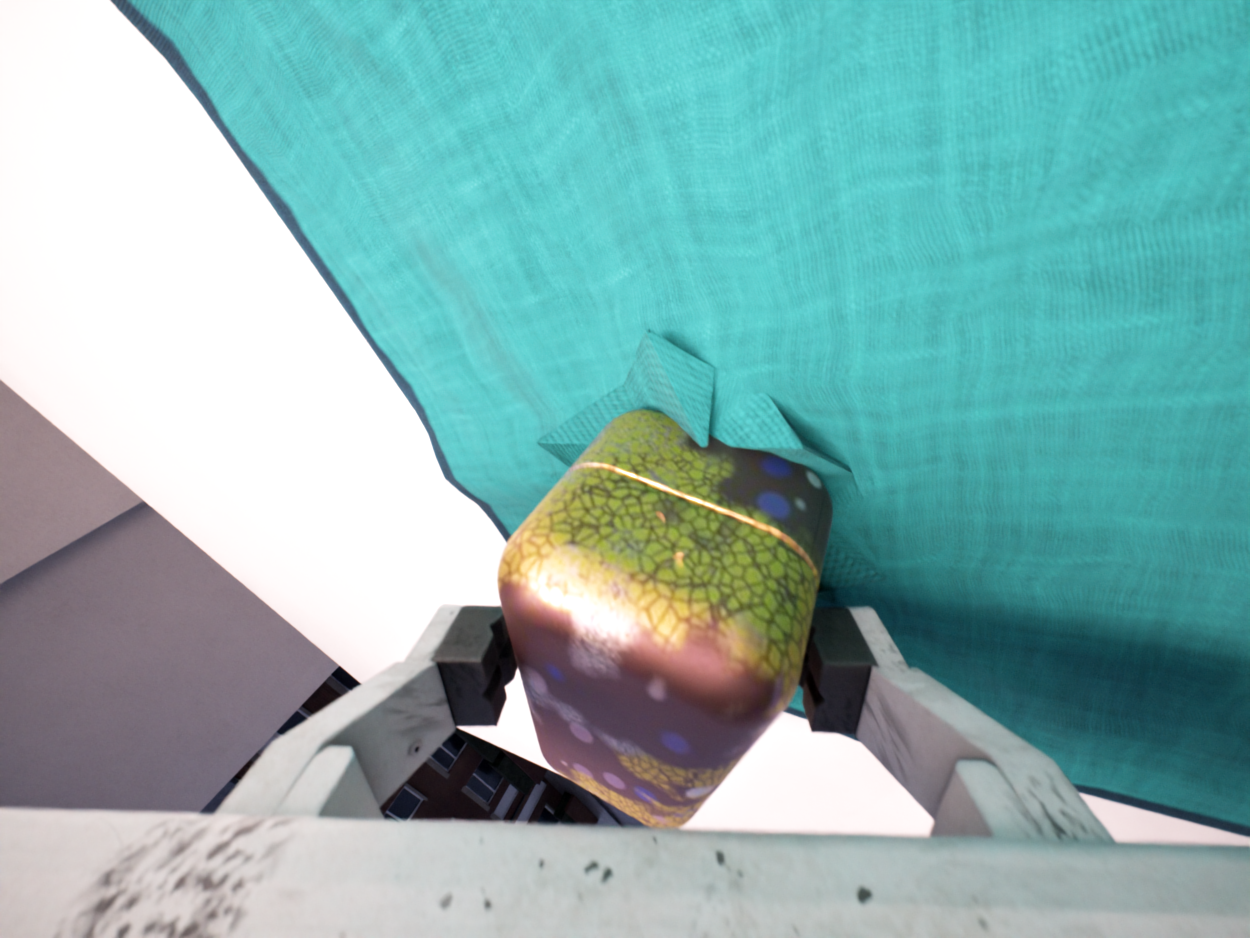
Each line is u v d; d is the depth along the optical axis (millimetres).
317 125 93
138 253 157
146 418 273
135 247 155
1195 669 85
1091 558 81
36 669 1776
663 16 60
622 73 66
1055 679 101
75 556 1861
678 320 85
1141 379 62
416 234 99
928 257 64
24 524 1520
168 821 53
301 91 90
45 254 189
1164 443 65
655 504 76
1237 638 78
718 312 81
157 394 238
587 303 92
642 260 82
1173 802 109
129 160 127
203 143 111
